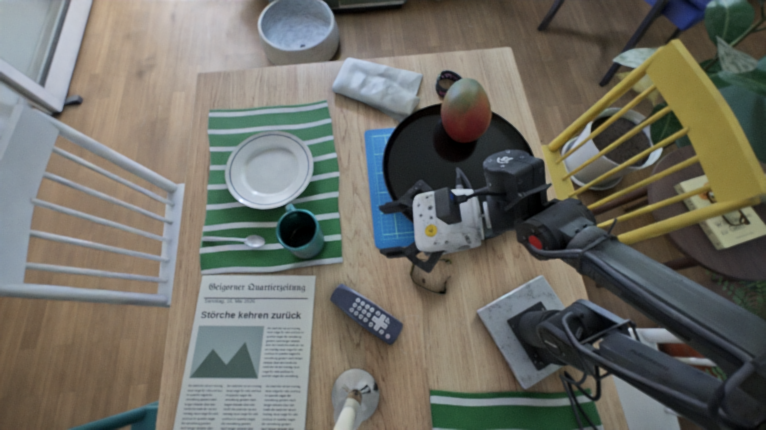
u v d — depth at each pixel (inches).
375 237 26.47
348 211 27.40
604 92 67.42
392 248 20.35
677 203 37.91
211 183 28.22
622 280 11.95
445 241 18.89
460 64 32.66
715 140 25.16
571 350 16.88
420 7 76.14
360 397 20.77
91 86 69.07
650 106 66.13
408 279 25.42
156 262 56.07
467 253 26.09
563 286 25.14
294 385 22.78
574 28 73.48
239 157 28.42
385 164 28.12
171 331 24.27
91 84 69.25
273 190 27.77
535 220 15.37
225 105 31.20
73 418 48.21
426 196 20.25
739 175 23.62
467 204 18.86
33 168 25.78
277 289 25.04
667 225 28.78
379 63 32.79
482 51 33.21
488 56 32.98
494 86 31.69
